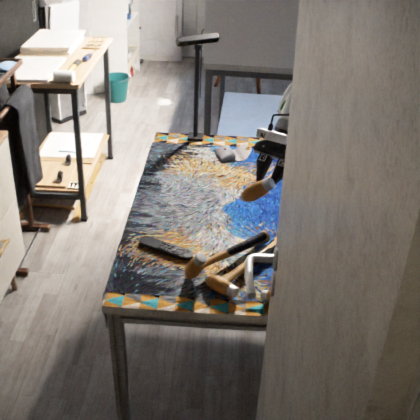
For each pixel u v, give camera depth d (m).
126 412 1.844
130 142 4.180
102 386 2.323
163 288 1.677
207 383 2.362
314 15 0.859
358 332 0.474
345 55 0.598
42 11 4.645
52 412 2.195
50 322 2.622
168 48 5.658
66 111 4.407
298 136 1.013
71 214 3.377
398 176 0.386
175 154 2.372
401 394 0.417
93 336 2.562
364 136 0.496
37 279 2.874
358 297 0.484
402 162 0.378
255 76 2.973
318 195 0.746
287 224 1.125
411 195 0.355
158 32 5.581
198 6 5.592
